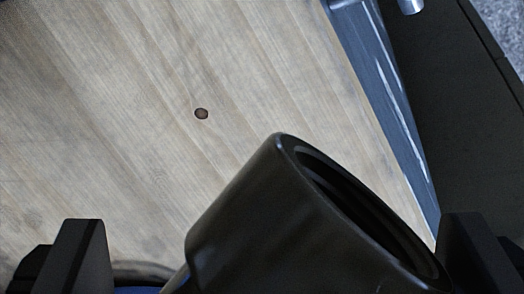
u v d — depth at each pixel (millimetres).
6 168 248
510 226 557
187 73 219
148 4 204
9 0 203
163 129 234
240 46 212
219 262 94
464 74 786
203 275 96
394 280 87
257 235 92
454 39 866
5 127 235
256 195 95
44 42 213
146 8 205
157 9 205
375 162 240
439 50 862
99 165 245
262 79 220
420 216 274
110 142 238
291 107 226
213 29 209
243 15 205
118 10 205
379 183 246
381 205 123
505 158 631
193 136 235
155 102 227
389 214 122
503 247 109
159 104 227
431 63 845
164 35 210
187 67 218
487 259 99
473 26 876
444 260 114
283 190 92
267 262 90
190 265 99
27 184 252
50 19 207
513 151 633
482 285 94
